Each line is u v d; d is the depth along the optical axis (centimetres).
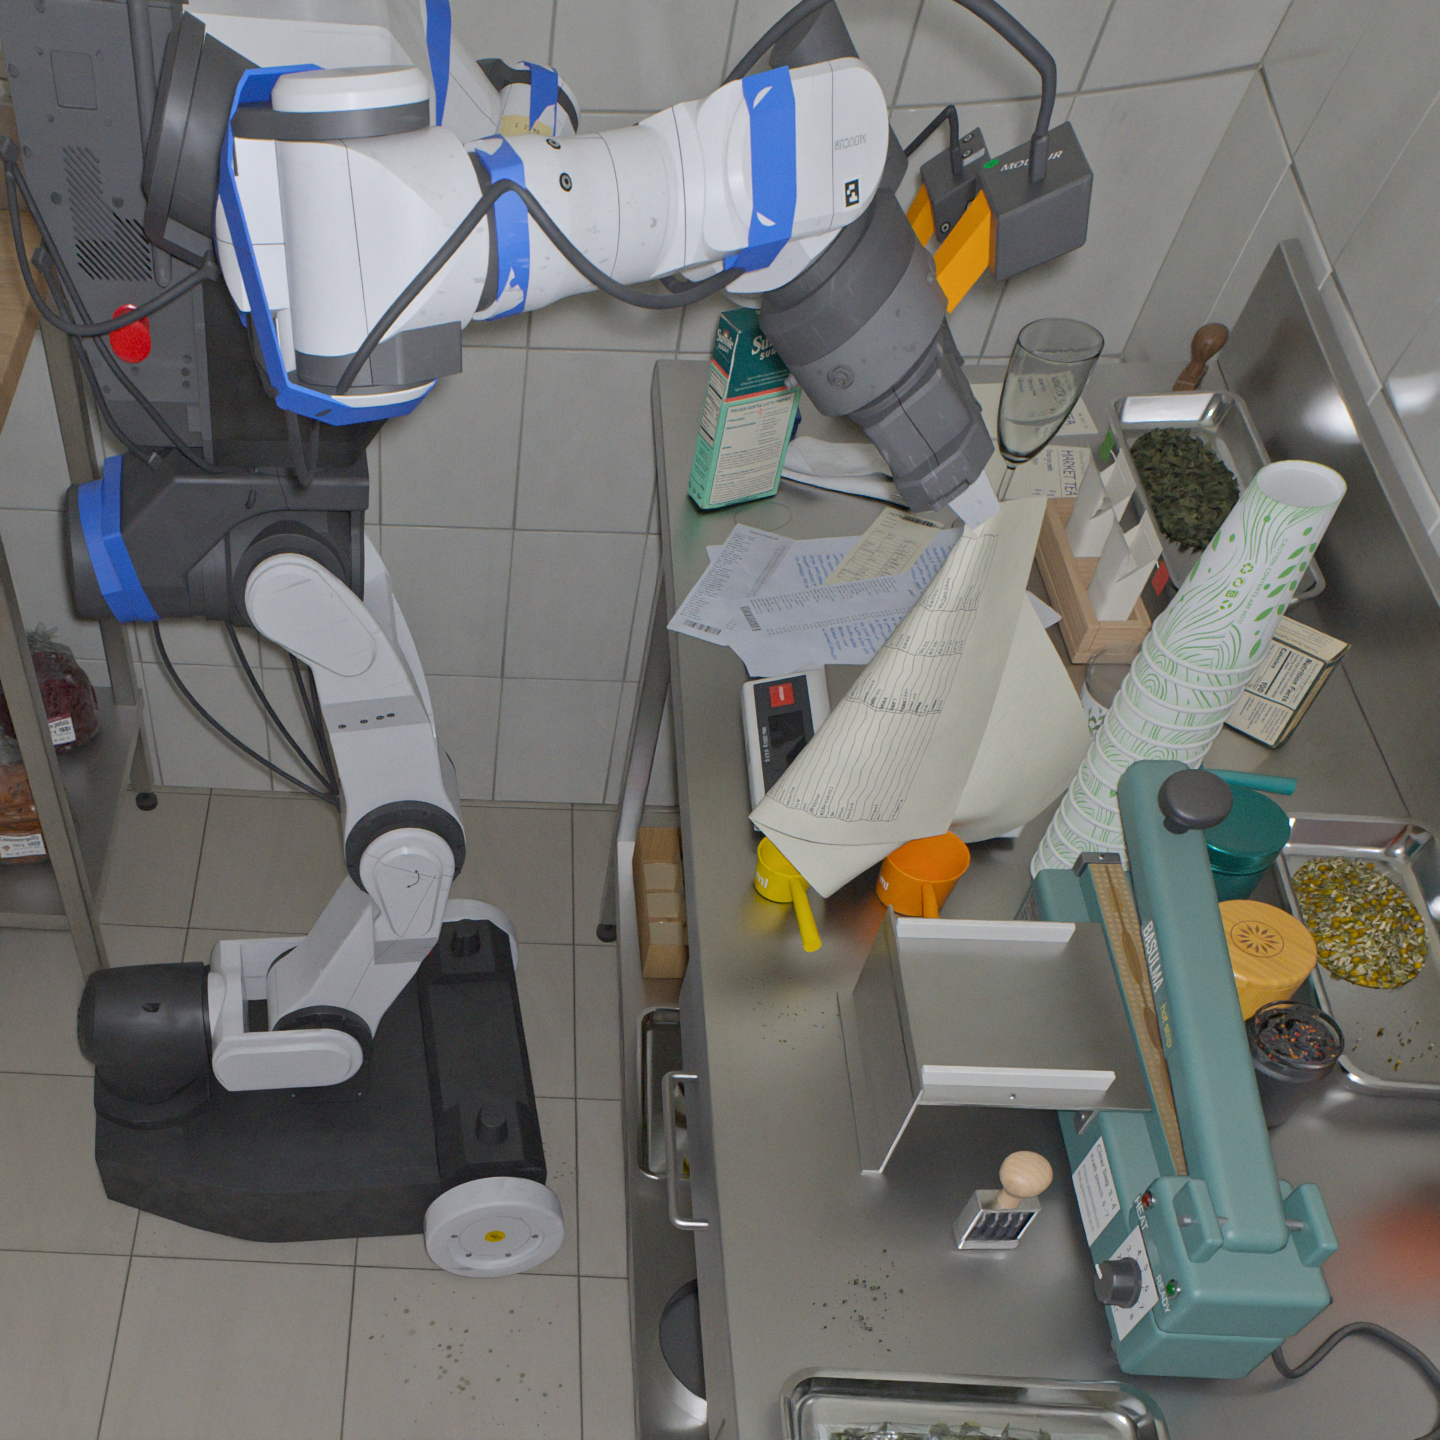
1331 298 152.5
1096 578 139.3
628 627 231.2
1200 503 152.9
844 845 117.2
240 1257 208.8
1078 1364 99.4
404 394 77.7
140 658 240.5
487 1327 203.0
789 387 91.7
